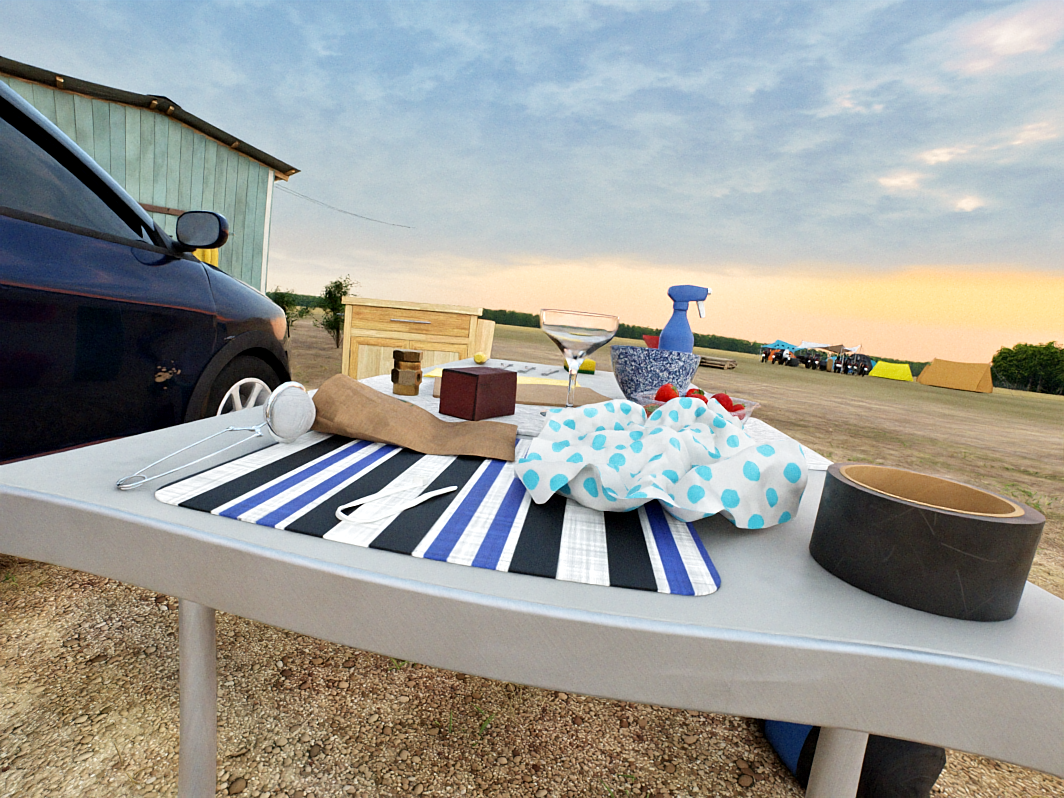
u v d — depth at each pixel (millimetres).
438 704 1029
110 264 1280
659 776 882
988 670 173
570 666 198
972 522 197
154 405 1509
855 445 4757
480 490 326
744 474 298
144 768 760
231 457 334
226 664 1045
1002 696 173
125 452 314
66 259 1158
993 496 237
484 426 474
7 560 1318
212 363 1714
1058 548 2296
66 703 883
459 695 1066
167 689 945
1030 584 246
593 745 952
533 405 673
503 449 411
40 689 909
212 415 1803
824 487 266
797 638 185
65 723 844
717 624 192
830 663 182
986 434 6800
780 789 863
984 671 173
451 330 2503
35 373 1119
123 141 4989
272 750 844
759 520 291
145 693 926
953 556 201
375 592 207
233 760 811
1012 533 196
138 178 5155
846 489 240
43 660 979
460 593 203
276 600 217
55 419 1196
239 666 1047
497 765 882
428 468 361
